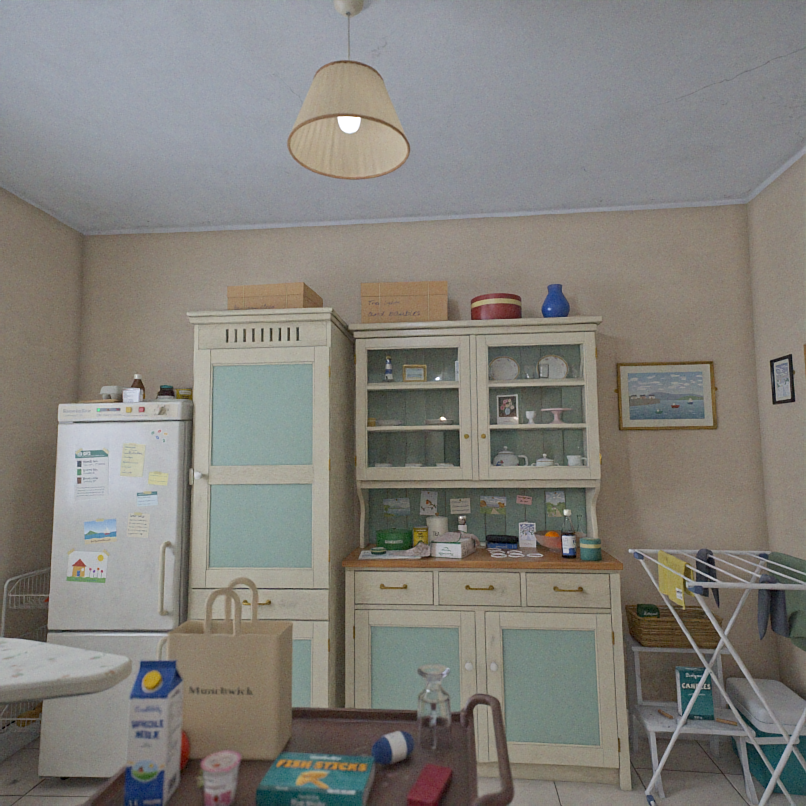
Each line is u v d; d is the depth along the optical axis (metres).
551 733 2.418
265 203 2.950
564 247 3.050
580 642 2.437
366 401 2.792
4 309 2.738
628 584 2.877
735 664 2.803
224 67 1.930
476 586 2.484
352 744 1.253
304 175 2.659
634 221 3.028
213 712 1.214
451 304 3.080
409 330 2.791
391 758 1.159
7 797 2.404
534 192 2.858
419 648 2.495
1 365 2.712
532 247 3.066
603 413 2.958
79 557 2.495
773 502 2.780
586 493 2.880
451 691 2.468
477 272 3.082
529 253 3.065
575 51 1.872
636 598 2.868
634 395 2.948
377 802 1.049
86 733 2.428
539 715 2.428
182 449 2.522
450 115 2.204
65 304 3.149
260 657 1.214
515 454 2.949
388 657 2.504
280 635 1.221
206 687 1.220
